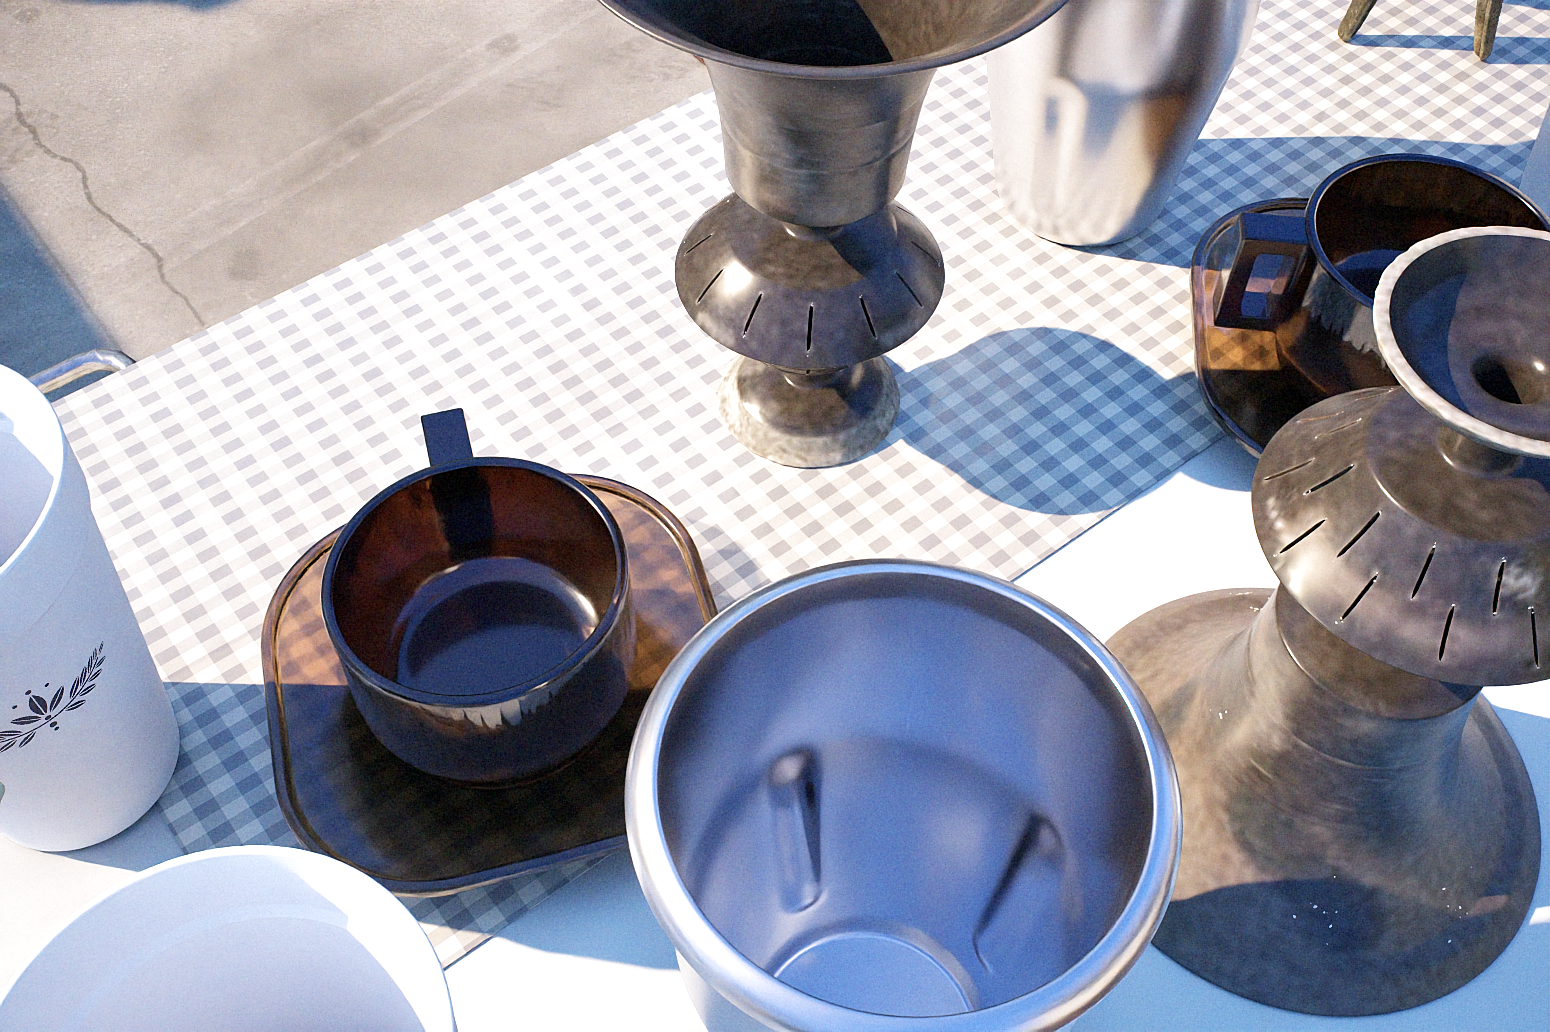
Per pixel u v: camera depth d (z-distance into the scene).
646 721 0.331
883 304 0.518
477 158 1.529
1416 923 0.459
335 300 0.629
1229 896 0.463
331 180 1.509
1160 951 0.468
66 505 0.394
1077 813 0.378
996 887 0.427
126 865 0.484
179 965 0.351
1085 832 0.376
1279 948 0.459
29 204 1.489
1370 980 0.455
